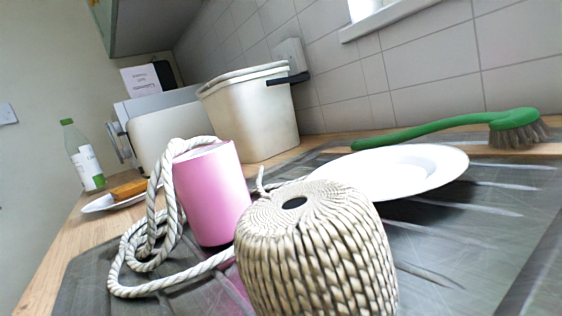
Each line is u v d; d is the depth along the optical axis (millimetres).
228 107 584
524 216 189
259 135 598
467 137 358
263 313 120
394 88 515
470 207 215
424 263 174
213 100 631
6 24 1144
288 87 635
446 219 211
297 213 122
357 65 563
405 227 217
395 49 487
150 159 788
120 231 416
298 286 103
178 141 280
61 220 1255
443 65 434
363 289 108
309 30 636
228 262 245
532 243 164
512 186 226
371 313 111
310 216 114
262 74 583
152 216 258
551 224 173
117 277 271
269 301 112
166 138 805
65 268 336
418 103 488
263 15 752
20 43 1169
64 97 1252
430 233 200
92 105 1309
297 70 666
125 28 1028
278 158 588
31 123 1193
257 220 128
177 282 226
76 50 1272
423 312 141
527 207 197
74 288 270
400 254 188
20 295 1184
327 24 588
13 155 1164
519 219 187
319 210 118
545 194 205
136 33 1107
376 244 113
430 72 453
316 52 642
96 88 1316
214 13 967
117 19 937
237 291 197
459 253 173
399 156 341
